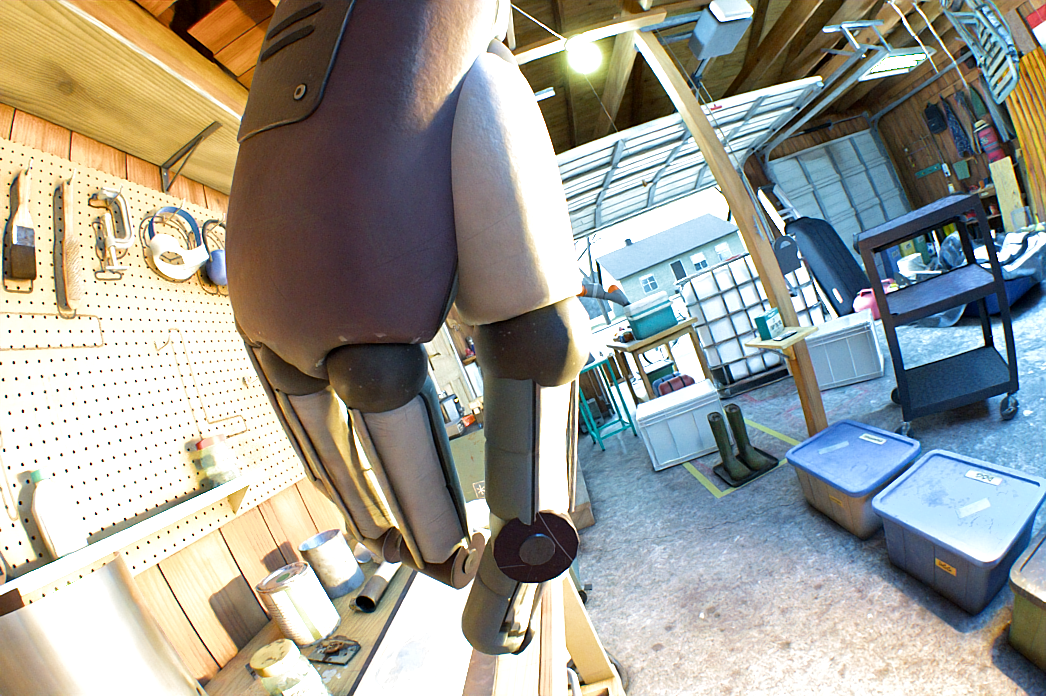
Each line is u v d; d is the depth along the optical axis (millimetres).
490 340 71
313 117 55
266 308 63
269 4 1064
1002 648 310
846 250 3799
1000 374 1033
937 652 491
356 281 56
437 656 413
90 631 130
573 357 70
